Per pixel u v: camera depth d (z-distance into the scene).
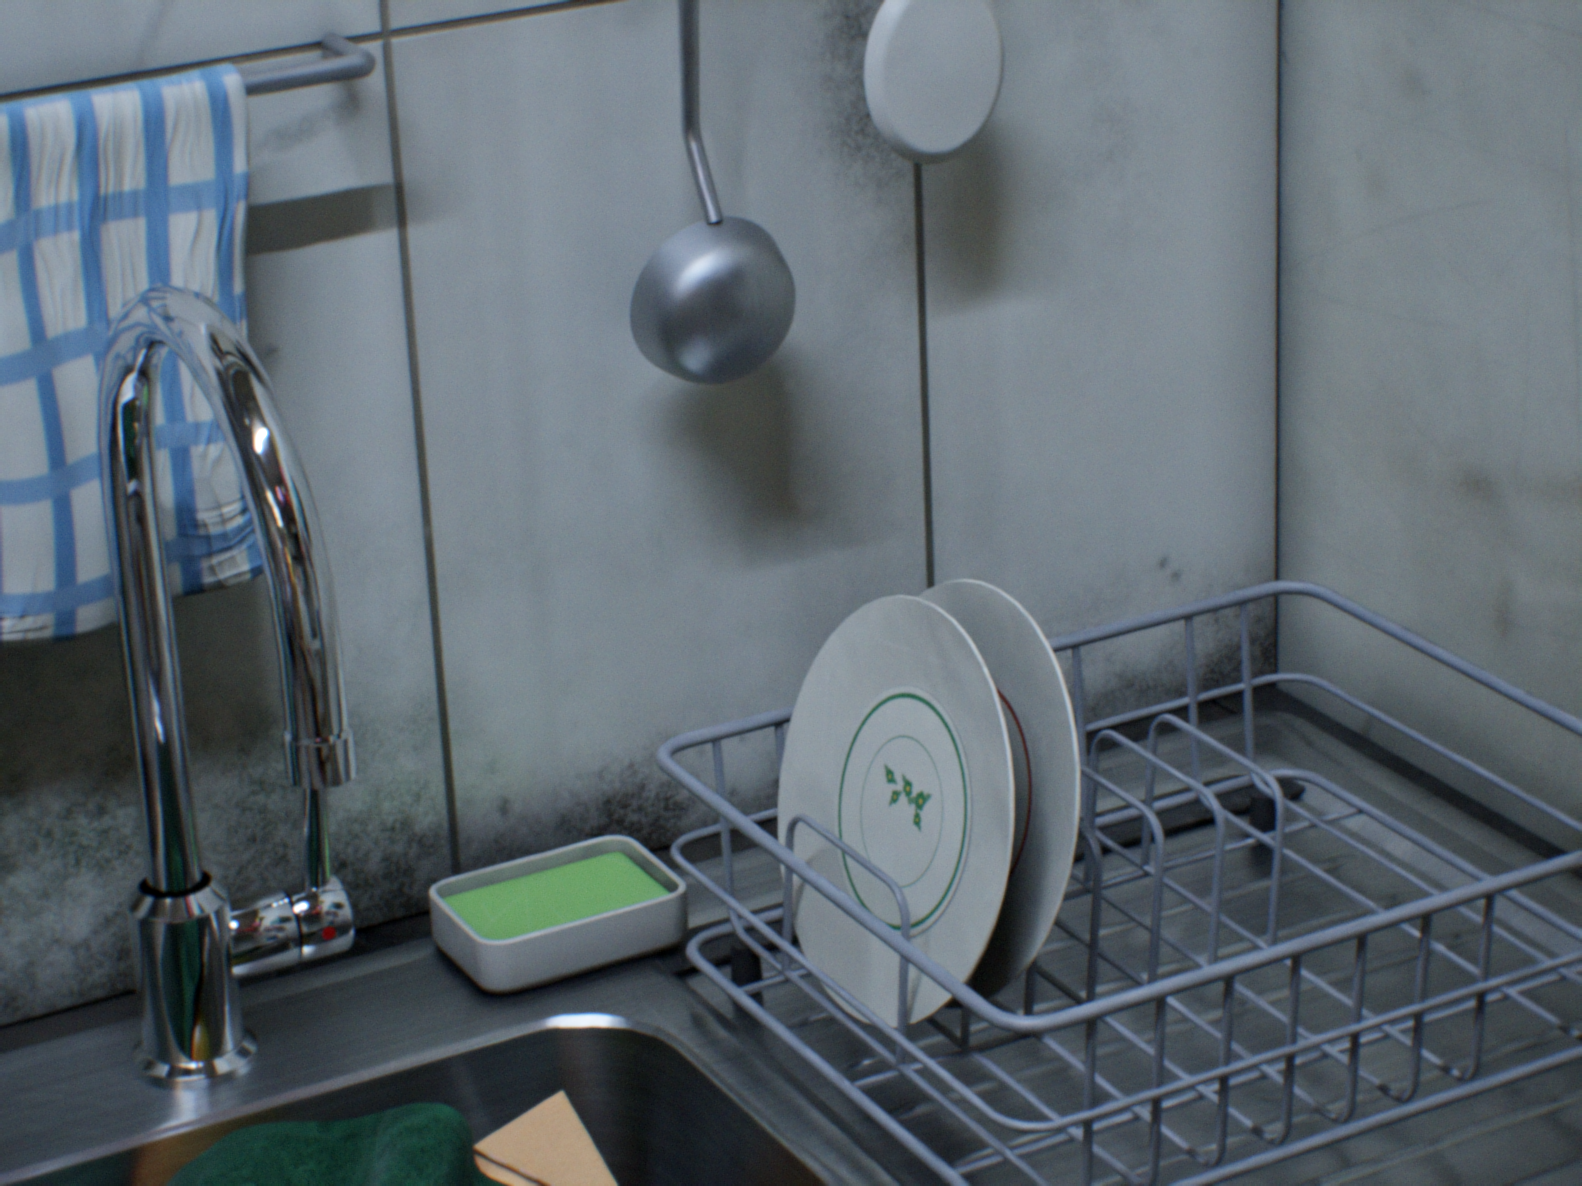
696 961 1.608
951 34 1.636
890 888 1.502
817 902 1.588
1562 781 1.718
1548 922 1.612
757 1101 1.534
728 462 1.710
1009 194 1.738
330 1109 1.566
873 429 1.743
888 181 1.705
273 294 1.577
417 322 1.614
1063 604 1.827
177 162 1.488
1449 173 1.694
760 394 1.707
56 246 1.476
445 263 1.611
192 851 1.544
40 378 1.478
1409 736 1.682
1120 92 1.750
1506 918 1.665
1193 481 1.842
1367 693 1.842
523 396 1.649
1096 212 1.765
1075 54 1.732
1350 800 1.727
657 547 1.706
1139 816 1.726
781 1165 1.512
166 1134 1.534
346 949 1.593
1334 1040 1.431
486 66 1.592
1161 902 1.558
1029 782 1.516
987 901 1.478
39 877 1.610
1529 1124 1.503
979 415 1.769
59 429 1.489
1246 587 1.879
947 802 1.513
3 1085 1.573
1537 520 1.692
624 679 1.720
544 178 1.621
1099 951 1.601
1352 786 1.785
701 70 1.641
